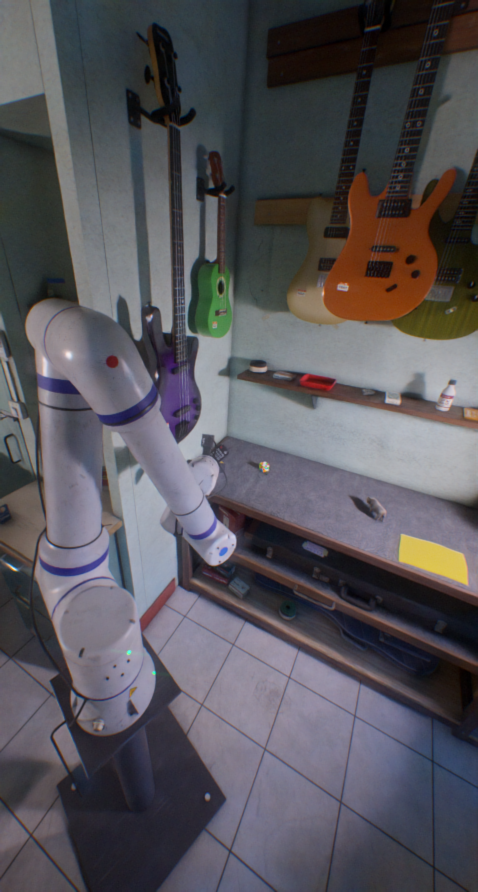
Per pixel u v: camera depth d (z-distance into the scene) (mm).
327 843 1122
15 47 731
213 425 1821
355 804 1206
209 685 1525
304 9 1100
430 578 1134
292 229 1384
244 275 1561
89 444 653
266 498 1484
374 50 968
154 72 784
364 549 1239
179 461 662
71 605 696
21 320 1232
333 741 1363
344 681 1563
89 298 931
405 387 1424
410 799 1223
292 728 1396
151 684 794
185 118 852
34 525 1277
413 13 979
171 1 892
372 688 1542
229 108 1219
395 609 1356
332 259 1240
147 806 1160
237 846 1108
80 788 1202
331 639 1636
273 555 1574
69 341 459
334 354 1511
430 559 1208
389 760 1318
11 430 1486
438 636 1288
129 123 879
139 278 1060
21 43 720
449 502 1514
